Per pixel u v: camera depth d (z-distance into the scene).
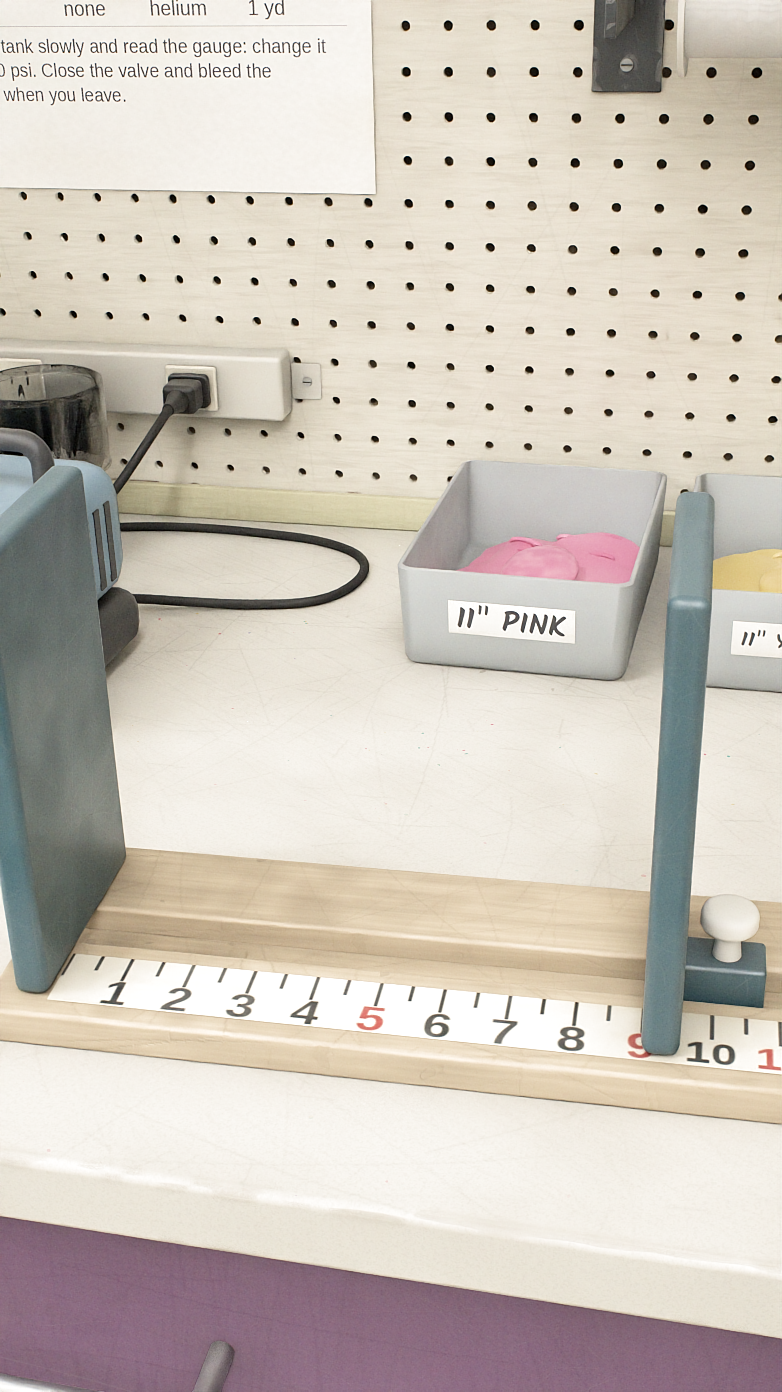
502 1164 0.579
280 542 1.096
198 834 0.776
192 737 0.861
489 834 0.770
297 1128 0.598
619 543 1.028
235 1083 0.620
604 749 0.839
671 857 0.561
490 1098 0.610
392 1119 0.601
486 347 1.042
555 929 0.675
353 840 0.769
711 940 0.643
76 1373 0.674
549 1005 0.631
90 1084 0.622
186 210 1.044
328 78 0.986
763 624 0.867
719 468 1.044
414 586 0.904
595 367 1.032
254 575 1.048
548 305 1.021
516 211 0.999
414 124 0.989
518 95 0.968
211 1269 0.628
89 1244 0.637
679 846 0.559
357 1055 0.614
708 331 1.006
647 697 0.888
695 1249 0.543
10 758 0.595
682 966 0.583
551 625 0.894
